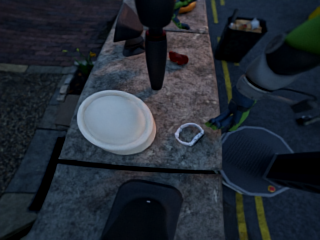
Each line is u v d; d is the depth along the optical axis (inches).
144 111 14.11
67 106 40.93
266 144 42.80
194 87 18.51
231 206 44.16
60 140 40.44
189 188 13.57
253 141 43.09
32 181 45.79
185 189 13.52
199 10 26.68
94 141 12.41
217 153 15.06
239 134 44.03
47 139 52.02
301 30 6.47
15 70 65.91
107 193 13.17
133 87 18.23
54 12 86.31
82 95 17.85
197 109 17.19
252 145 42.61
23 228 30.31
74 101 41.67
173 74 19.33
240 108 12.03
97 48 73.18
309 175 27.79
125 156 14.73
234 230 41.44
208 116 16.85
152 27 9.01
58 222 12.09
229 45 60.38
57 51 72.24
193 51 21.49
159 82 16.14
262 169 39.61
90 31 79.44
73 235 11.74
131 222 6.53
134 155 14.80
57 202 12.71
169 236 10.81
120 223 6.65
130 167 16.88
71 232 11.82
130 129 12.40
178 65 20.06
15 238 28.75
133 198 11.81
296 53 7.08
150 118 13.50
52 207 12.54
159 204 11.34
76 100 41.82
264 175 38.64
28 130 53.46
